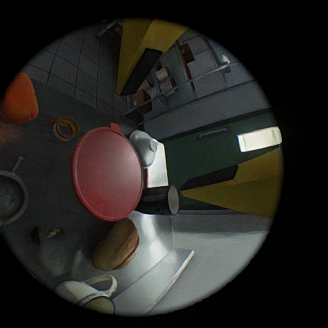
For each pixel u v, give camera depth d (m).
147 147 0.379
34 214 0.223
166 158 1.884
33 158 0.239
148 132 2.132
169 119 1.919
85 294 0.180
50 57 1.160
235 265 0.420
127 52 0.059
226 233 0.784
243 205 0.051
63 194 0.275
